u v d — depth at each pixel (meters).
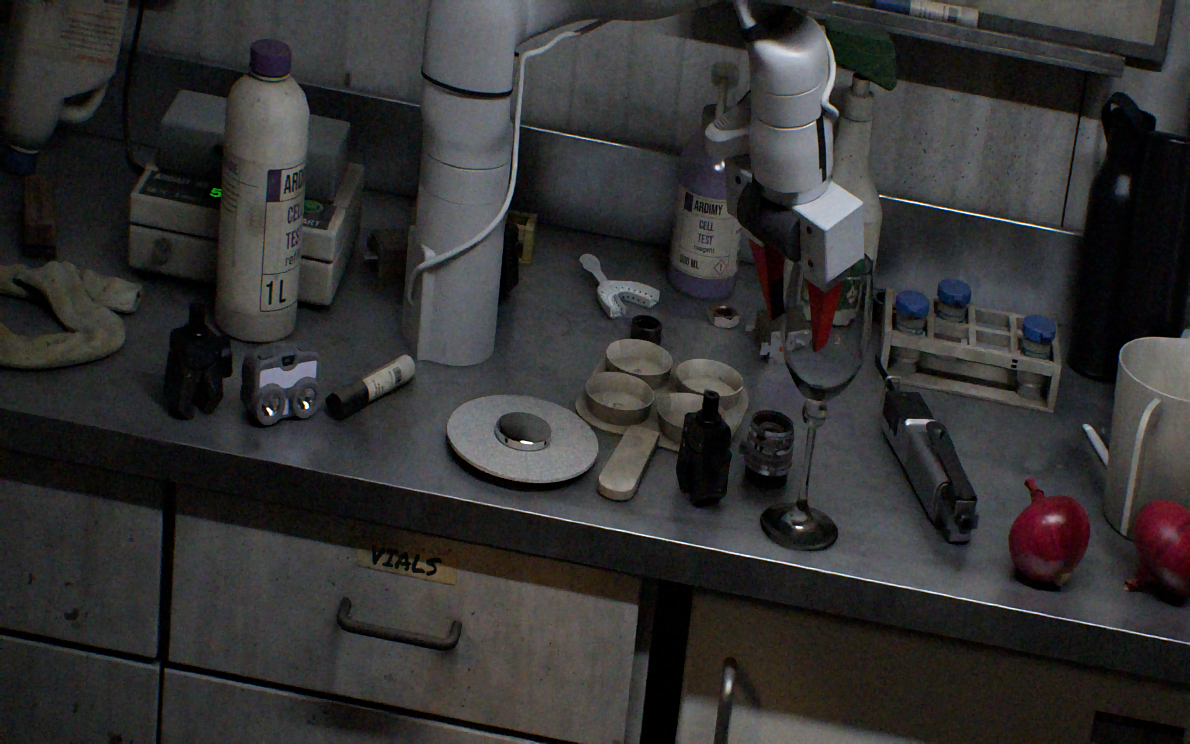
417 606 2.657
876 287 3.126
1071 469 2.837
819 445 2.797
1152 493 2.701
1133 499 2.664
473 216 2.765
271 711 2.709
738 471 2.726
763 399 2.862
